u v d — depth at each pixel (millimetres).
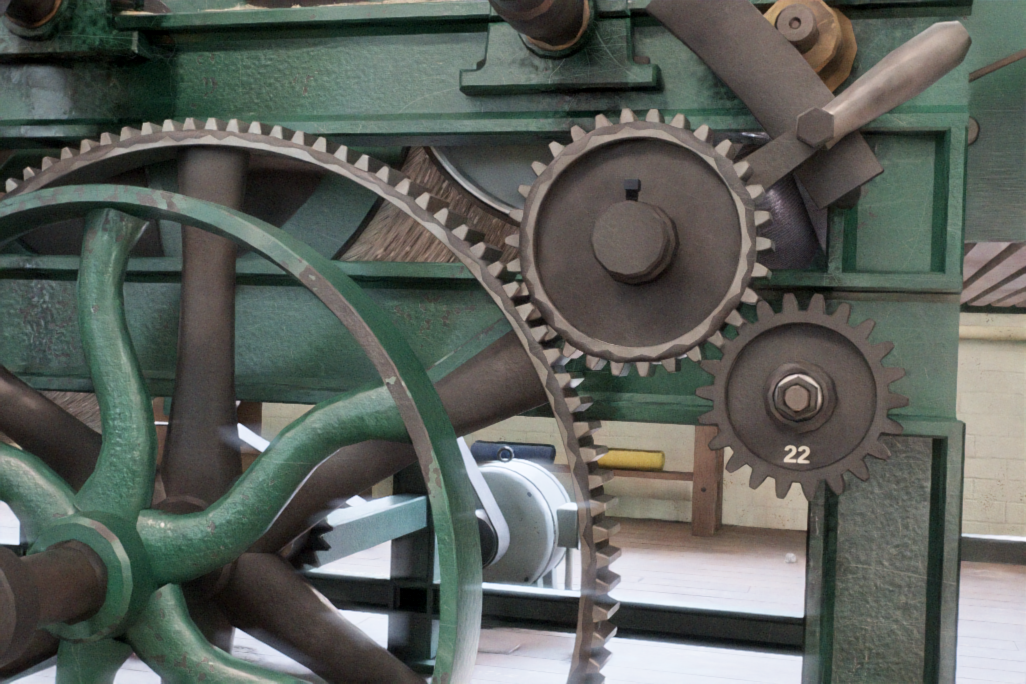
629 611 2294
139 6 948
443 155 905
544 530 2765
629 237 645
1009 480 4335
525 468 2913
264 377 892
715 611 2236
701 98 810
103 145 747
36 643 765
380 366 593
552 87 821
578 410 681
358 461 708
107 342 648
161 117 918
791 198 1409
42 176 759
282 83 892
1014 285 1495
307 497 716
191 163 741
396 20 853
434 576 2387
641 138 667
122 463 643
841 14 778
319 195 1007
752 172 667
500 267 679
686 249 665
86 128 917
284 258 608
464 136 844
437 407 615
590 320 679
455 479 601
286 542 727
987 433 4356
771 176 681
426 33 862
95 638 627
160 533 638
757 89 698
